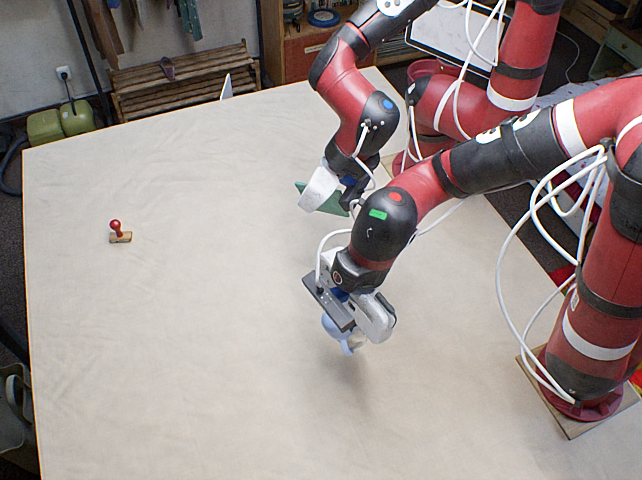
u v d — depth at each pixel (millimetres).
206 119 1680
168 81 2643
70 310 1209
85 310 1211
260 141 1612
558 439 1029
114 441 1014
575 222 2364
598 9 3526
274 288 1263
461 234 1383
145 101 3016
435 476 984
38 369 1108
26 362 1815
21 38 2502
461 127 1152
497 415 1065
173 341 1165
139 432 1028
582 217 2310
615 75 3070
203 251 1332
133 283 1264
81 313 1205
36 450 1529
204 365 1129
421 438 1033
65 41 2618
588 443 1022
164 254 1323
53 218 1396
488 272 1304
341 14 2936
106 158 1555
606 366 685
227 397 1083
